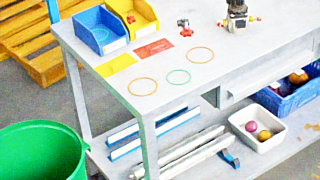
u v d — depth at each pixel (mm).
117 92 1740
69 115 2868
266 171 2506
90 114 2864
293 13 2007
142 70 1807
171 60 1837
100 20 2014
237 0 1845
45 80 3019
